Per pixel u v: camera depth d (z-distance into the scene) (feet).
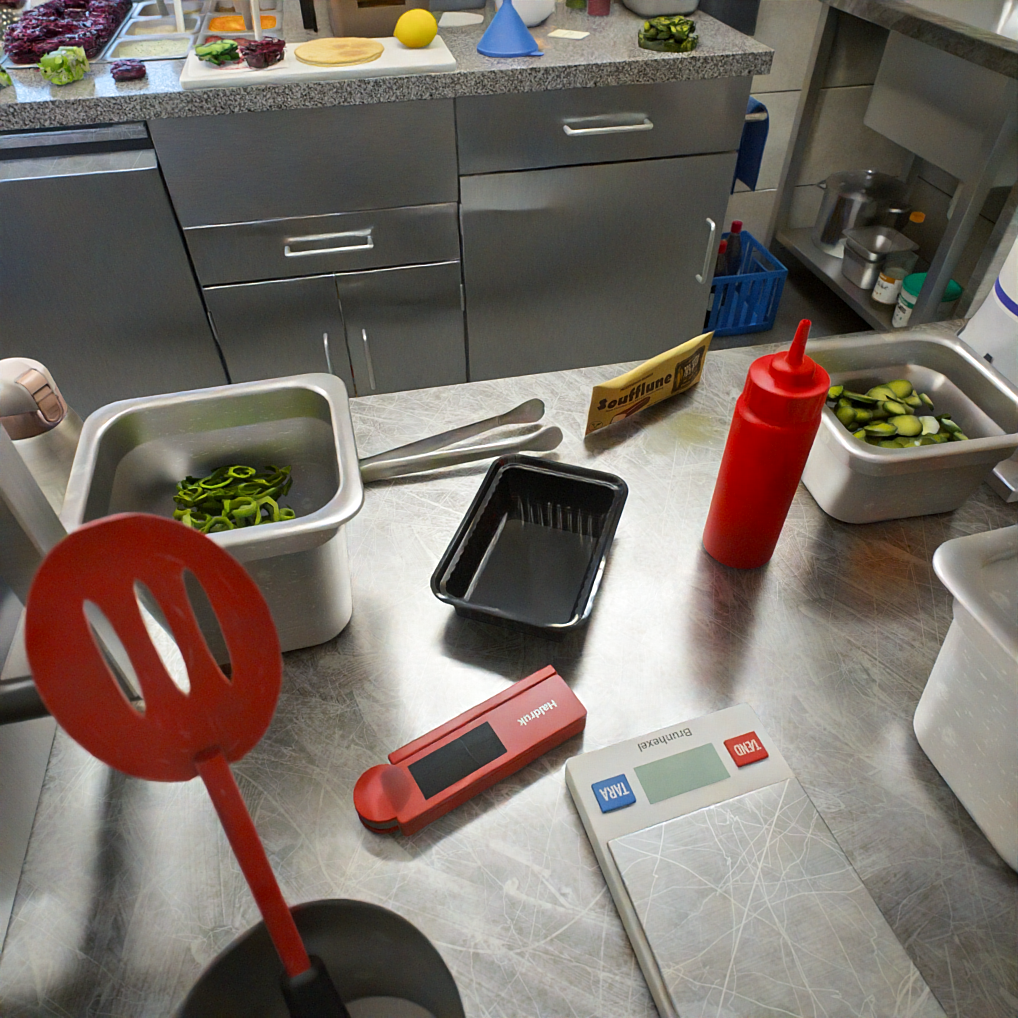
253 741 0.818
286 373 5.363
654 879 1.316
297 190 4.519
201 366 5.185
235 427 1.763
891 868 1.414
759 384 1.607
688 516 2.098
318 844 1.455
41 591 0.659
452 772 1.487
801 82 7.474
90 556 0.679
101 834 1.473
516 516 2.100
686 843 1.361
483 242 4.996
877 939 1.245
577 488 2.064
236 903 1.379
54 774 1.564
